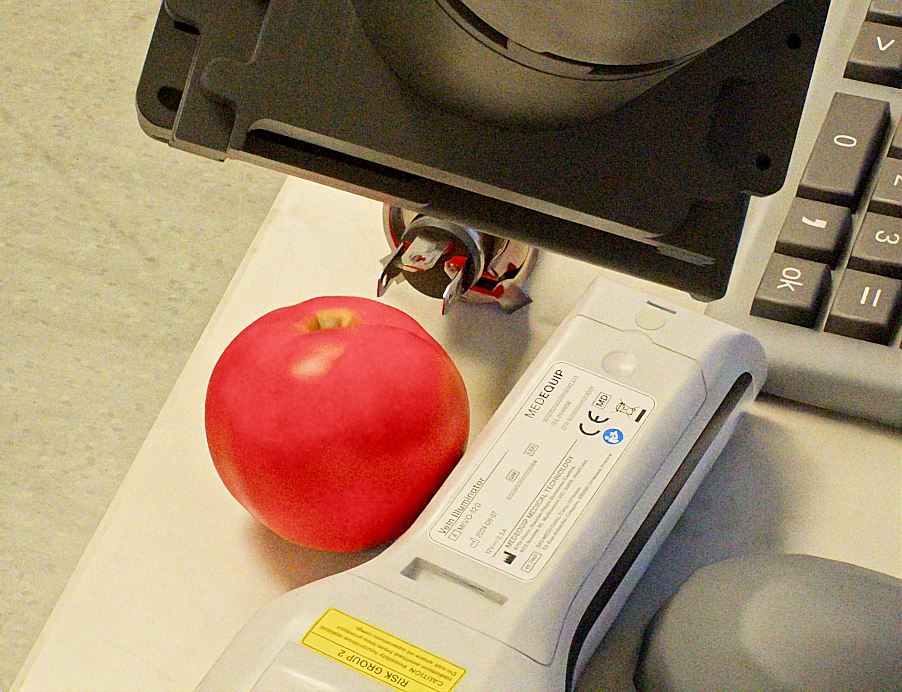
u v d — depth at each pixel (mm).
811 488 589
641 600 567
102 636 562
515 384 612
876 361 596
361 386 534
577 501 530
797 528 581
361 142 363
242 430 542
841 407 601
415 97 364
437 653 493
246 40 366
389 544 579
